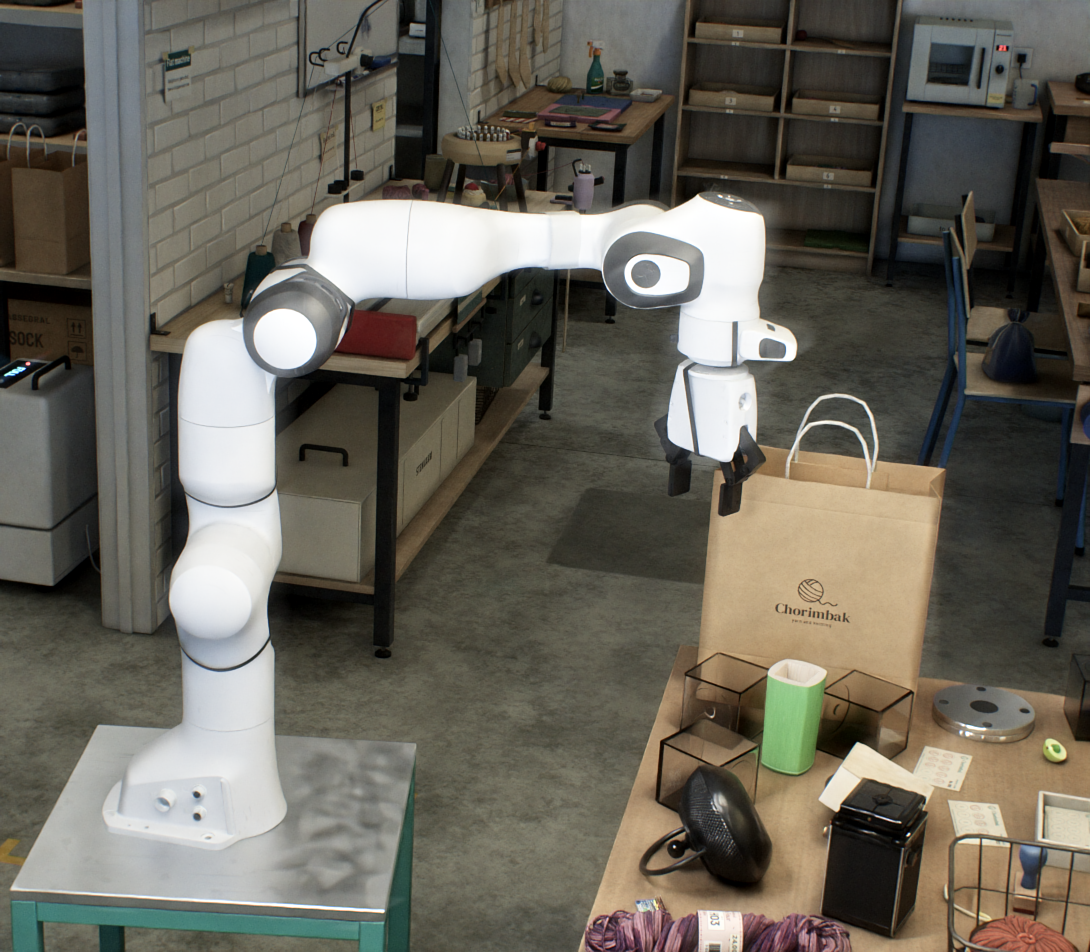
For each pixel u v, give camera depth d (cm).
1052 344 558.6
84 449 468.3
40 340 571.7
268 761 228.3
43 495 451.9
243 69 459.2
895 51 786.6
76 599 460.7
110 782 238.3
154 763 226.9
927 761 215.8
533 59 796.1
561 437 594.4
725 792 185.2
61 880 216.8
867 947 180.1
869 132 834.1
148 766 227.1
